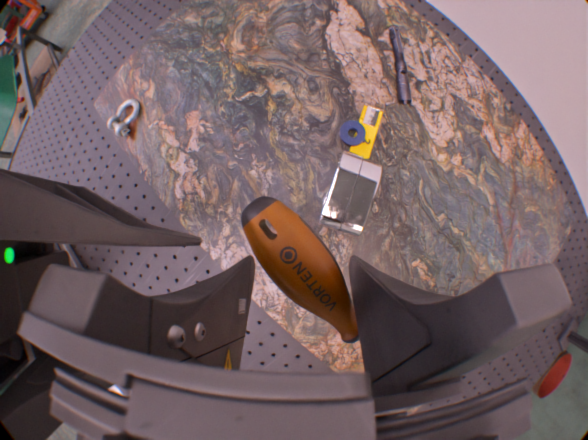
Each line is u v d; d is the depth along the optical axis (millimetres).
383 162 325
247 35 330
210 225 348
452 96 310
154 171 352
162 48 343
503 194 310
